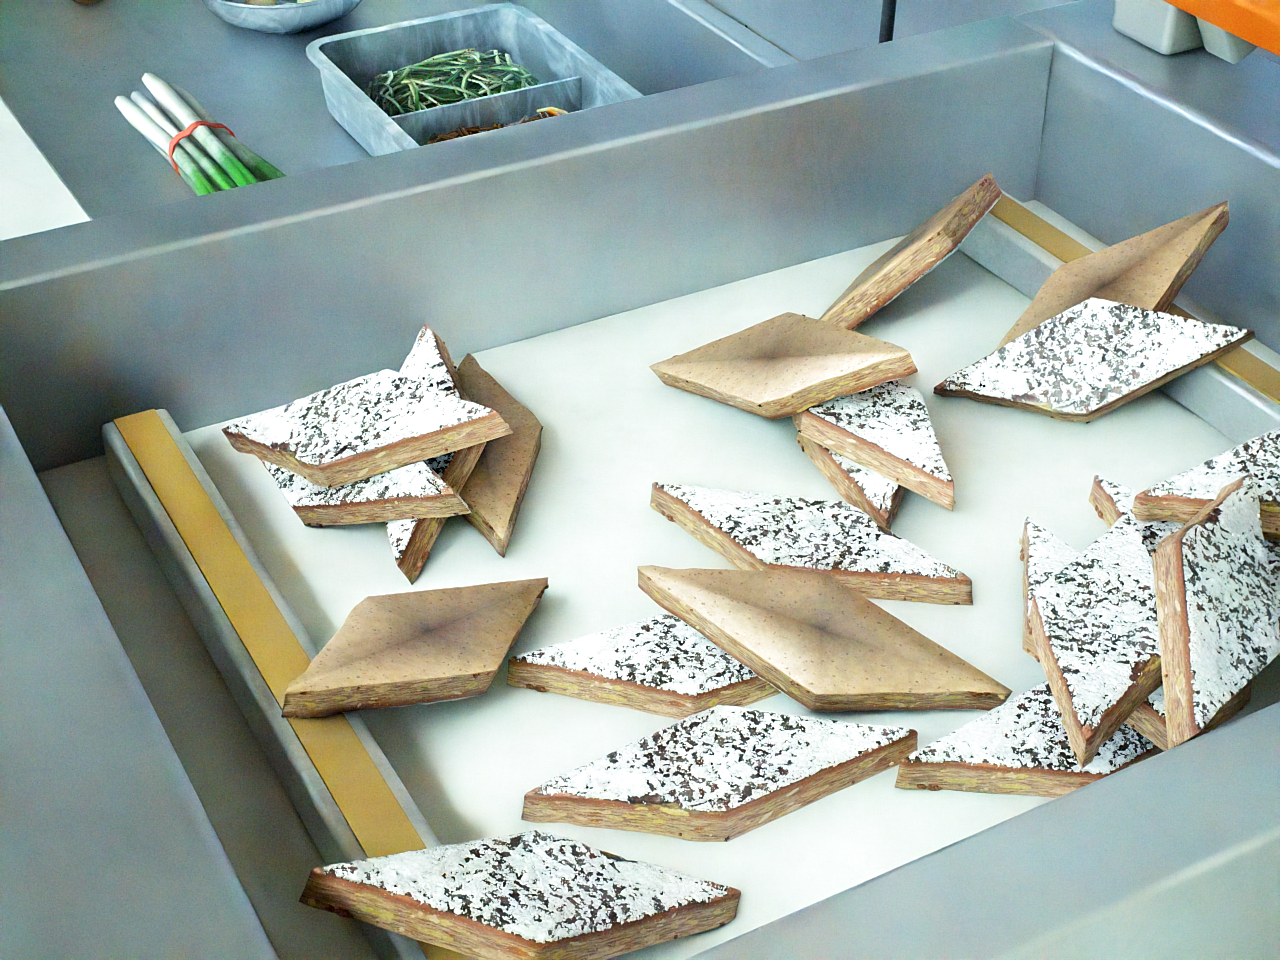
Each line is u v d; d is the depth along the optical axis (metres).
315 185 0.573
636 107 0.619
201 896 0.341
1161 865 0.347
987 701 0.467
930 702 0.465
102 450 0.564
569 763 0.457
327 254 0.568
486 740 0.464
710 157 0.620
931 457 0.531
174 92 1.130
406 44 1.181
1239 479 0.490
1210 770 0.367
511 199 0.590
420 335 0.568
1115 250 0.603
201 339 0.562
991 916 0.337
